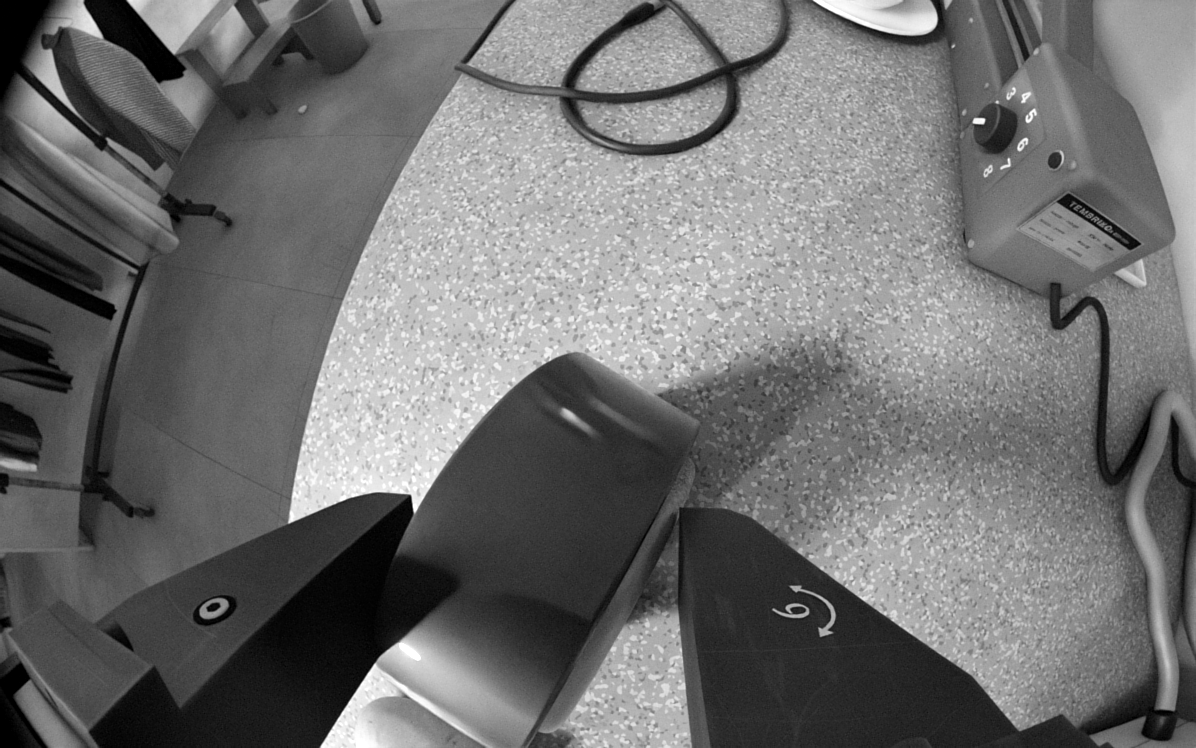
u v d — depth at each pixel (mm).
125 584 639
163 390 824
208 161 962
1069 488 261
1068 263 227
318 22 860
